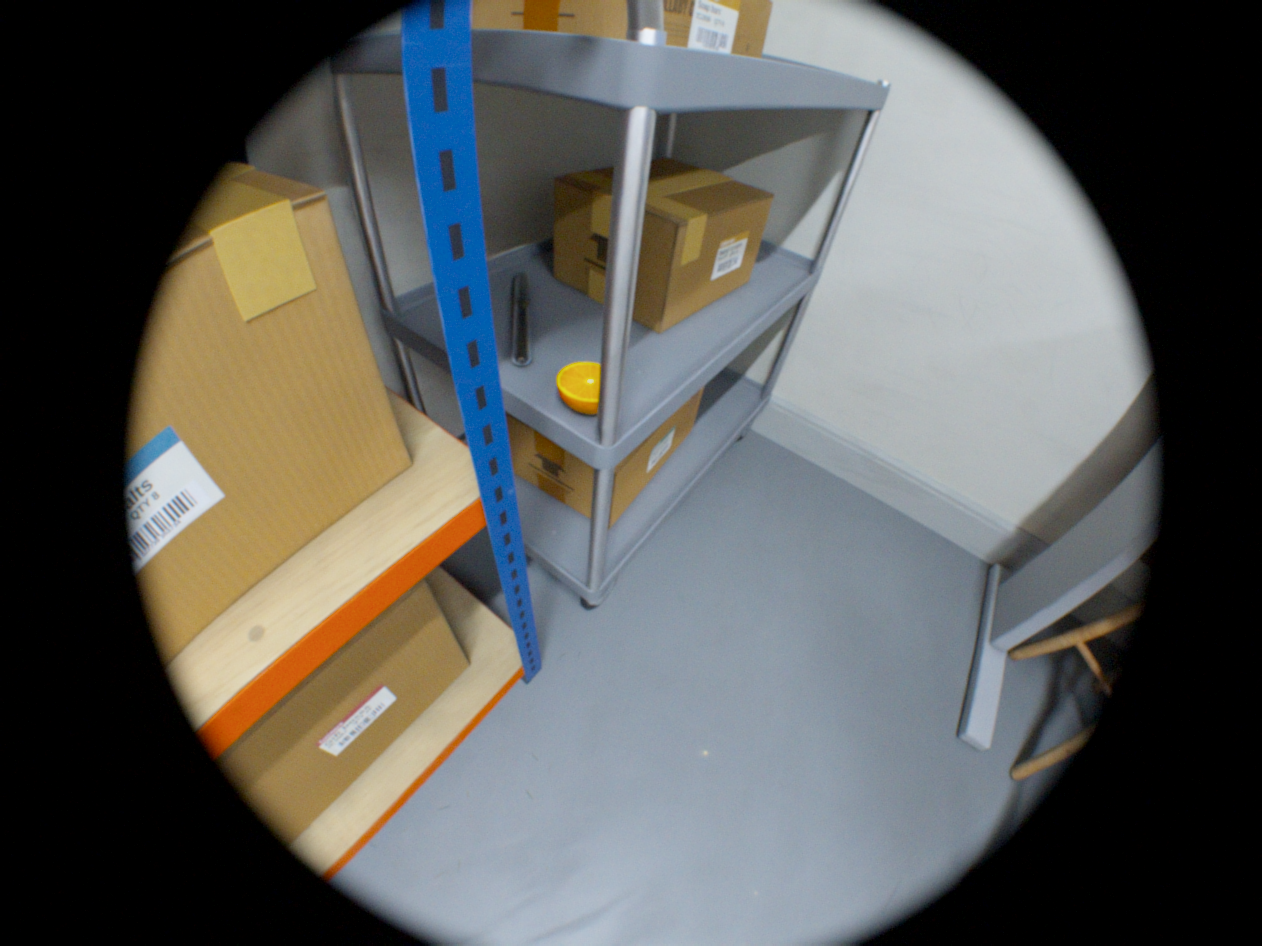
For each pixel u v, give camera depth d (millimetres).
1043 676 913
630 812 686
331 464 327
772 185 943
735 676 859
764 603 972
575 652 853
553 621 888
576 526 864
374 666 492
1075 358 772
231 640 280
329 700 448
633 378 623
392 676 535
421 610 520
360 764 568
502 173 740
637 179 301
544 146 778
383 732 582
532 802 678
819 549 1086
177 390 208
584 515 881
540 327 679
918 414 1041
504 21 391
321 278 255
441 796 663
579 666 837
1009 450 952
